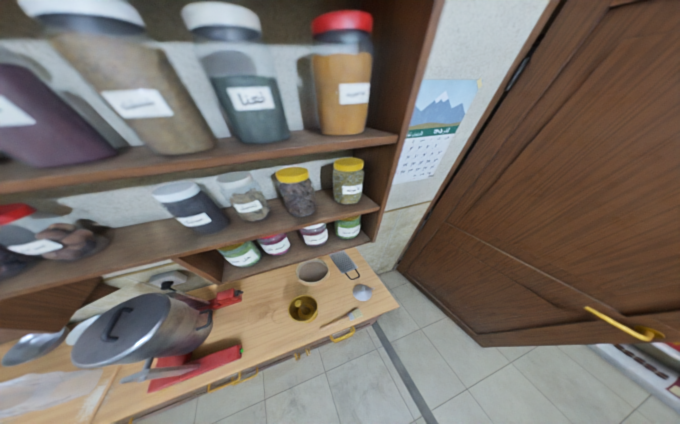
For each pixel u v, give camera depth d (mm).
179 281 710
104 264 371
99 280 585
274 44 322
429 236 1164
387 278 1704
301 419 983
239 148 303
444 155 713
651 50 370
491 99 578
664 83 373
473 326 1210
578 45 433
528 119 565
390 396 1043
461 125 621
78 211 424
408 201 890
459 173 814
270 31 308
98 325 430
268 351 628
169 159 263
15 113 201
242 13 208
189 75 316
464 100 546
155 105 224
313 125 453
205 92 340
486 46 447
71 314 491
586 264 597
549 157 560
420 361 1172
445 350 1216
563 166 543
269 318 722
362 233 709
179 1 257
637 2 364
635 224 481
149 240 431
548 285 713
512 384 1064
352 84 284
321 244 655
